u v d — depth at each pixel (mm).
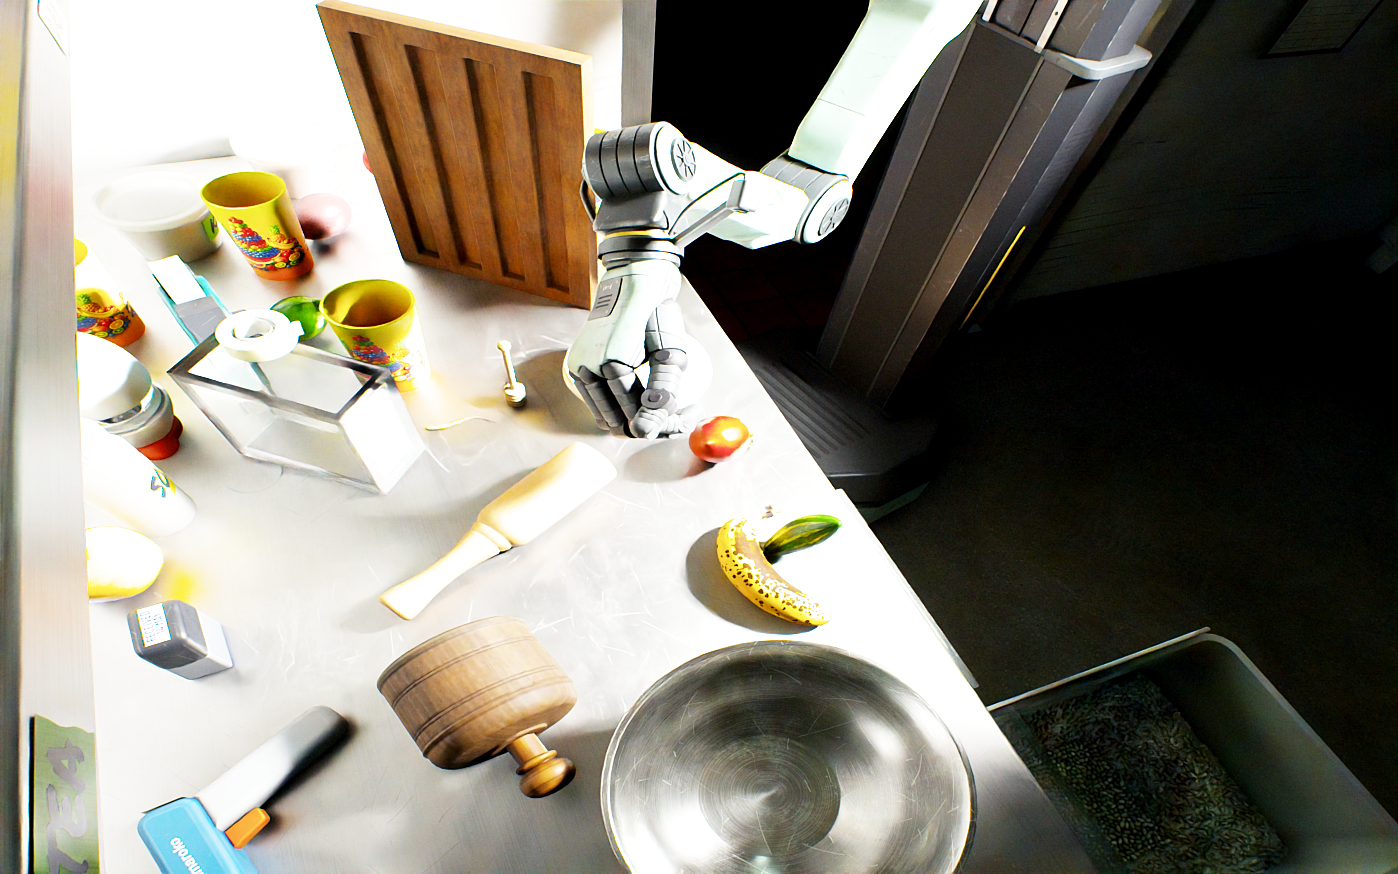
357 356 761
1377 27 1607
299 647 649
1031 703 882
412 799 585
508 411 820
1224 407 2133
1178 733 1041
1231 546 1848
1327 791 885
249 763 560
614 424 622
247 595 673
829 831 594
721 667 600
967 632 1654
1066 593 1732
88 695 183
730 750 627
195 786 577
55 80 324
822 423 1648
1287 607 1756
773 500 780
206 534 704
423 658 544
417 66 696
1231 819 978
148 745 591
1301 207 2224
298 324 659
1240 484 1968
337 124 1078
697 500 772
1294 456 2044
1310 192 2160
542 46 648
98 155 1006
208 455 756
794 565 737
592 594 702
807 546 709
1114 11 887
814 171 884
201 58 943
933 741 573
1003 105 1046
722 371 880
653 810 574
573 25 1060
